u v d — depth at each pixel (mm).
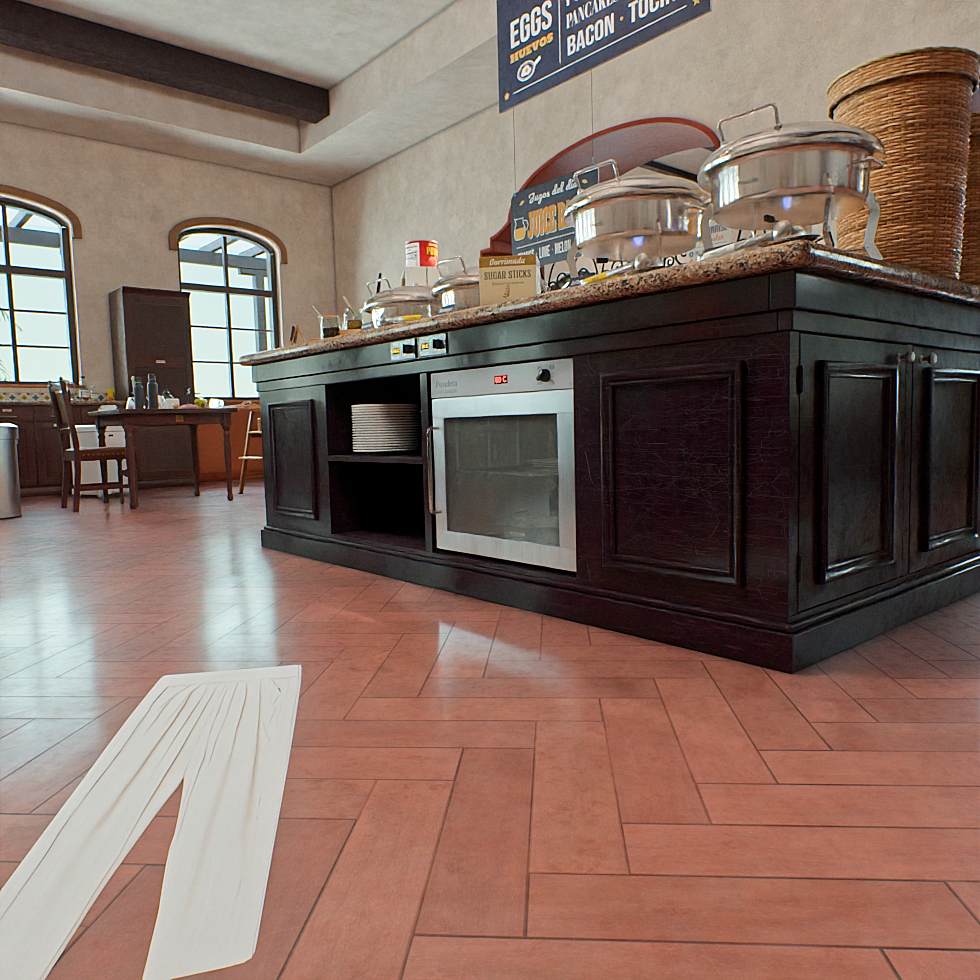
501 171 7355
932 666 1730
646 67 6022
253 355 3570
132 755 1359
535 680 1706
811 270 1654
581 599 2167
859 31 4807
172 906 922
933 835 1038
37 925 893
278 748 1373
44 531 4619
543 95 6870
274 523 3694
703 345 1832
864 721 1430
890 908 887
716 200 1881
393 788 1213
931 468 2176
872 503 1966
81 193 7928
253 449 9245
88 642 2116
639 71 6074
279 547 3622
